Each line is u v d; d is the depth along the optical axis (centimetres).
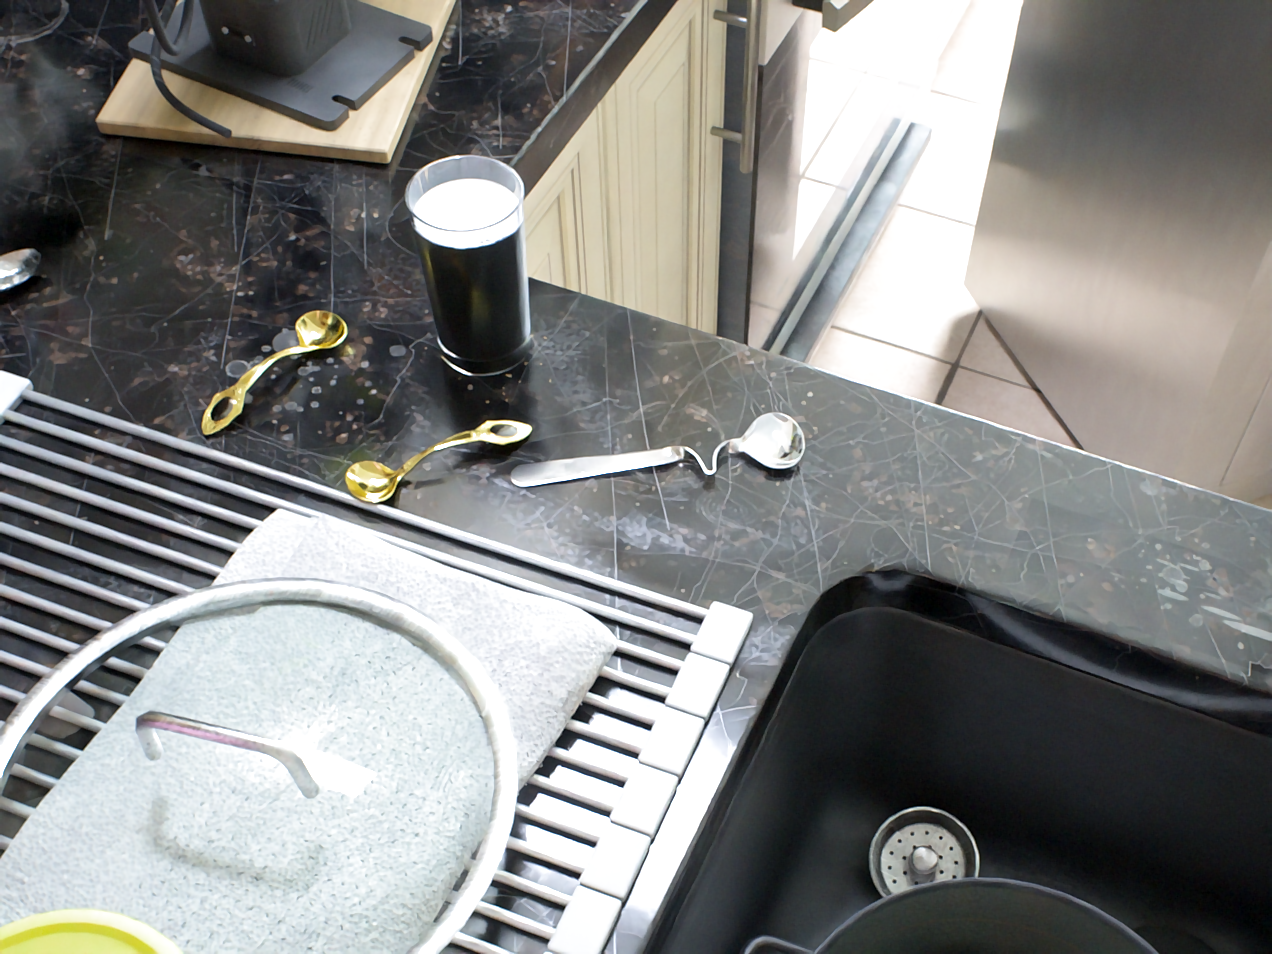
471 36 114.5
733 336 178.8
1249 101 156.3
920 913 87.1
